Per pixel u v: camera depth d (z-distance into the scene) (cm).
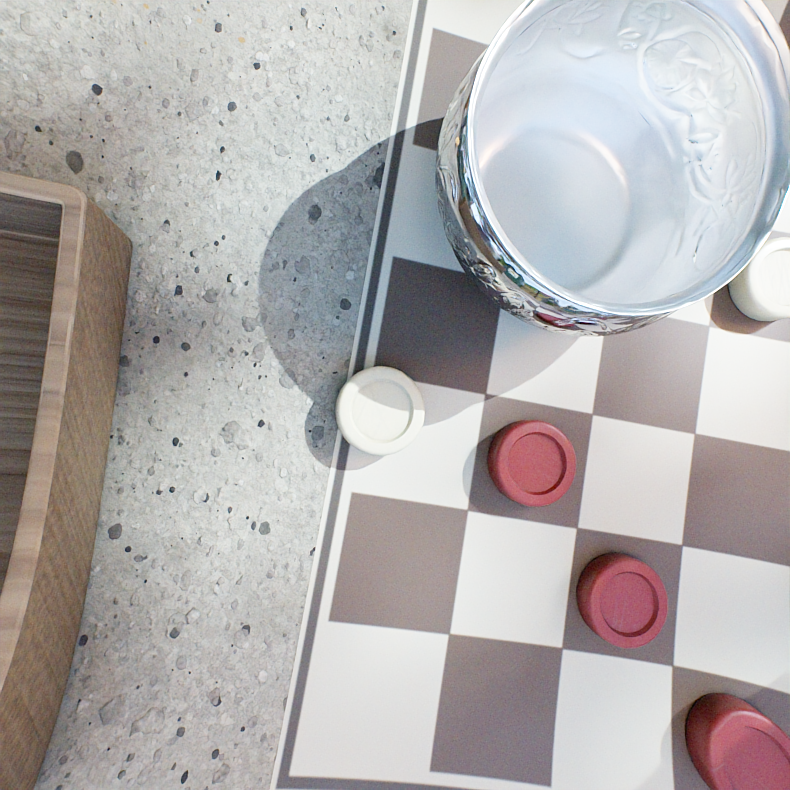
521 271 17.8
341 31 22.4
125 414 20.1
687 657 23.6
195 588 20.2
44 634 16.7
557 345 23.3
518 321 23.1
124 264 19.6
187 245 20.8
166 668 19.9
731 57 20.0
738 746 22.7
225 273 21.0
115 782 19.5
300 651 20.7
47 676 17.6
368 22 22.6
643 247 23.5
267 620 20.6
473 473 22.3
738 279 24.3
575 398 23.4
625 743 22.9
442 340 22.4
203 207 21.0
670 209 23.1
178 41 21.2
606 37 21.4
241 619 20.4
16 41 20.3
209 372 20.7
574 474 22.1
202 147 21.1
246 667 20.4
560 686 22.5
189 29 21.3
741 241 18.8
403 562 21.6
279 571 20.8
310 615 20.9
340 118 22.2
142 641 19.8
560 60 21.9
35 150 20.1
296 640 20.8
